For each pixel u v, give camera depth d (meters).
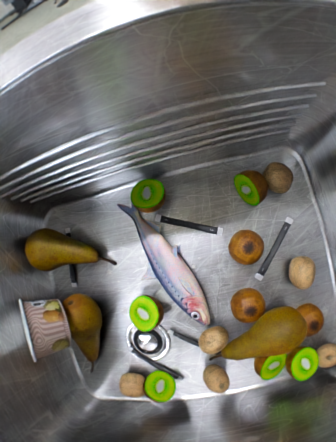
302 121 0.259
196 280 0.296
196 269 0.320
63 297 0.331
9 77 0.101
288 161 0.334
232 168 0.340
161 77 0.151
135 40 0.111
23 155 0.187
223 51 0.136
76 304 0.268
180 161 0.318
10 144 0.162
